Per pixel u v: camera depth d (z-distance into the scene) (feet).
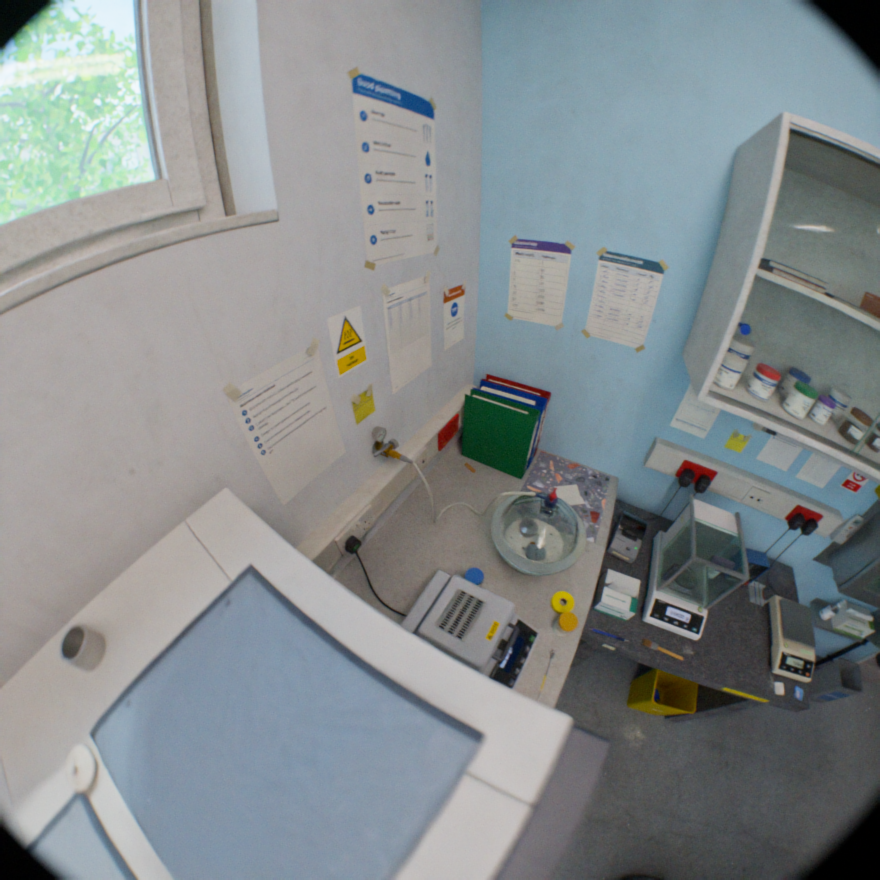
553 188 2.476
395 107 1.520
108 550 1.043
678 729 3.083
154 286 0.962
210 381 1.365
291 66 0.891
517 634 2.291
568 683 4.118
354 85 1.210
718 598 2.260
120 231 1.033
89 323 0.779
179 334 1.143
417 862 0.348
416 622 2.267
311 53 0.911
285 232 1.396
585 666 4.304
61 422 0.775
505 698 0.678
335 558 2.583
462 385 4.197
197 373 1.289
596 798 2.569
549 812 0.430
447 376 3.711
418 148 1.880
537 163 2.391
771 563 2.832
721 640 2.288
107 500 1.016
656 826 1.969
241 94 0.922
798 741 2.026
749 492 2.690
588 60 1.490
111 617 0.749
